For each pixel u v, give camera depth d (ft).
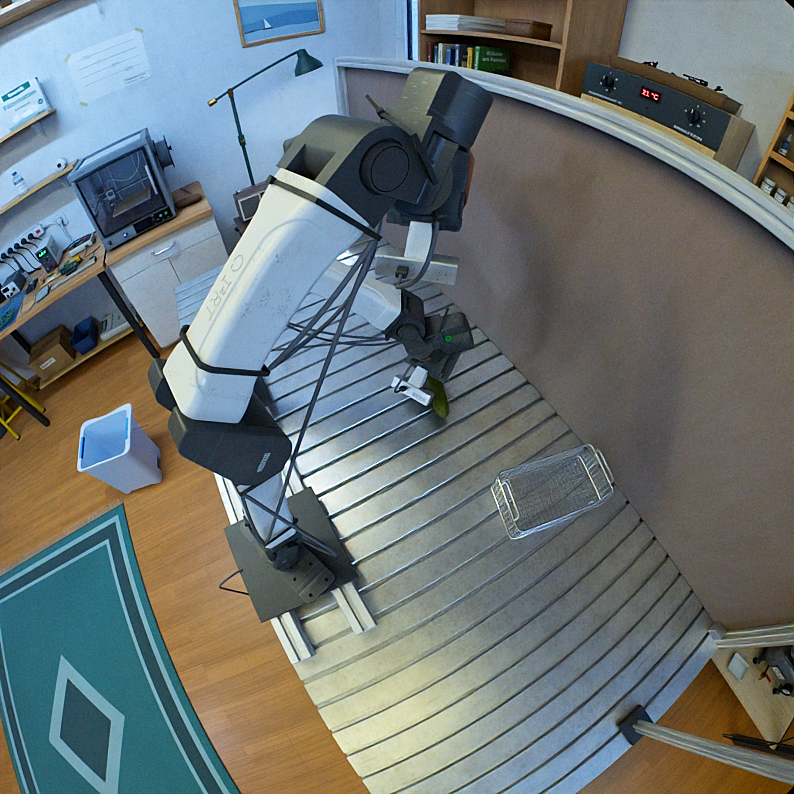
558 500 2.299
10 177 3.562
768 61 1.278
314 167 0.692
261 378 2.726
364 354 3.017
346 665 1.757
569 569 1.993
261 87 5.301
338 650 1.796
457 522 2.226
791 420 0.963
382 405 2.735
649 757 2.526
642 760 2.525
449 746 1.435
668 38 1.912
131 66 3.647
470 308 3.120
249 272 0.705
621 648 1.653
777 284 0.858
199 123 5.230
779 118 1.516
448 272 1.248
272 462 1.044
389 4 4.583
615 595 1.856
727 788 1.880
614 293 1.699
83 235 5.352
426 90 0.668
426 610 1.924
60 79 3.036
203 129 5.370
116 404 6.025
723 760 0.657
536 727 1.451
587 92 2.394
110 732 2.794
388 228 3.781
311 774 2.842
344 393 2.807
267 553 1.551
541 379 2.653
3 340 5.356
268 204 0.703
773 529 1.132
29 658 3.157
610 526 2.121
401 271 1.228
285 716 3.294
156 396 0.837
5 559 4.072
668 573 1.875
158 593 4.126
